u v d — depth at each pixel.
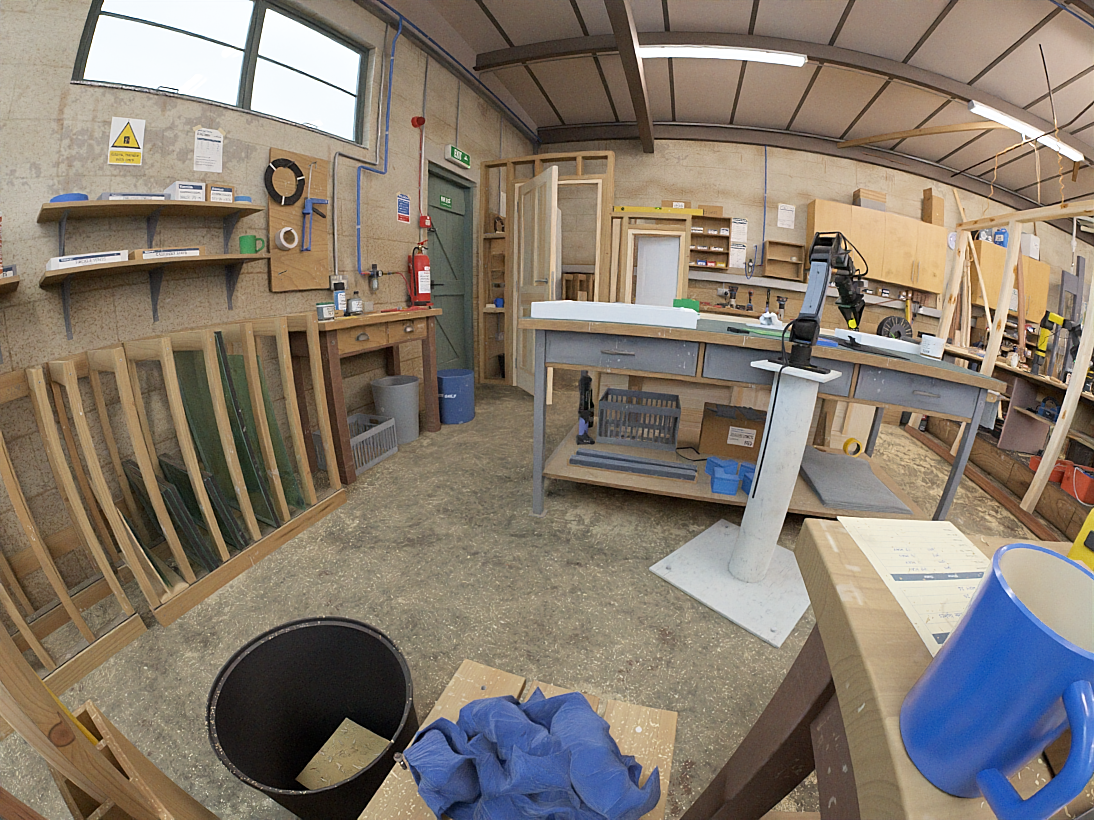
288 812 0.515
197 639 0.893
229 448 1.167
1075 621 0.070
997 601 0.085
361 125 2.002
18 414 0.657
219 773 0.543
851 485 1.500
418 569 1.365
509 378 4.046
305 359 2.007
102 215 0.803
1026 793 0.052
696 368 1.366
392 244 2.519
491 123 3.402
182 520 0.987
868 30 1.532
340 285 2.009
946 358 2.897
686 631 1.101
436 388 2.645
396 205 2.460
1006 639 0.075
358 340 1.896
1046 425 1.701
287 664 0.541
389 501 1.813
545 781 0.296
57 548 0.791
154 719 0.599
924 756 0.093
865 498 1.361
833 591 0.227
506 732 0.346
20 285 0.589
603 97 3.616
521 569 1.395
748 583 1.274
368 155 2.084
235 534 1.208
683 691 0.895
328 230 1.965
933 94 1.862
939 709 0.096
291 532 1.460
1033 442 1.788
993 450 1.986
